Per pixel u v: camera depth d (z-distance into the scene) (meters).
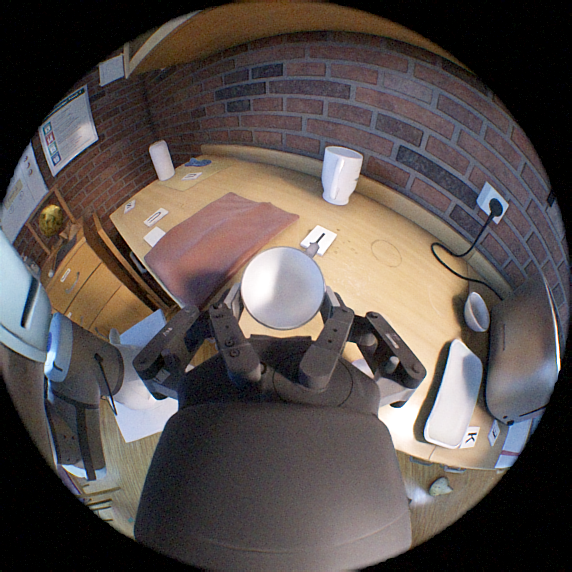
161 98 0.422
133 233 0.364
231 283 0.282
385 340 0.085
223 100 0.387
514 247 0.170
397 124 0.232
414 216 0.366
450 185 0.250
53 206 0.306
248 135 0.484
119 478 0.410
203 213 0.357
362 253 0.315
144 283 0.875
